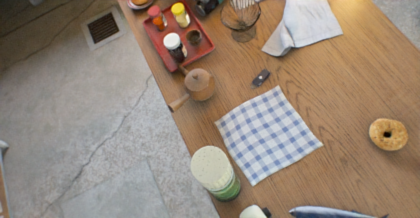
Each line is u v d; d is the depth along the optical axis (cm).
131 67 205.0
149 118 188.4
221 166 72.5
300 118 97.6
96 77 207.4
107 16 225.6
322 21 108.7
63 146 192.6
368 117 93.8
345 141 92.5
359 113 94.8
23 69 222.3
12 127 205.3
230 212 91.3
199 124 103.5
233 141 98.9
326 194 88.1
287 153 94.3
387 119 90.0
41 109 206.2
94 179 180.5
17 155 196.5
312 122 96.5
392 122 89.2
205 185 75.4
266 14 114.6
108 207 172.6
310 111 97.9
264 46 109.5
